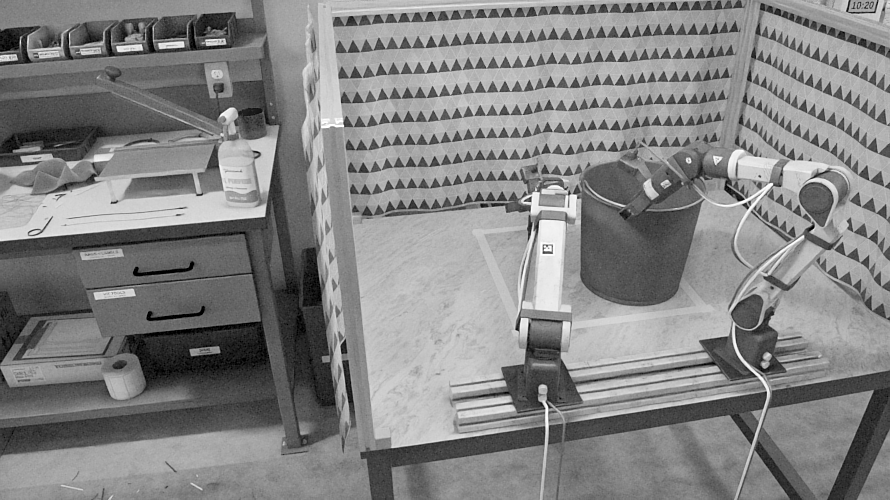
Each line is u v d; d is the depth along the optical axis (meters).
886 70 1.451
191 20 2.070
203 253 1.829
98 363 2.250
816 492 2.081
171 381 2.282
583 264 1.661
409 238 1.900
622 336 1.506
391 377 1.399
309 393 2.516
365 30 1.745
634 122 2.026
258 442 2.305
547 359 1.235
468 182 2.037
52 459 2.234
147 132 2.356
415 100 1.868
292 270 2.680
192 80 2.353
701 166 1.266
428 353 1.465
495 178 2.040
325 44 1.331
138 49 2.000
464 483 2.147
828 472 2.148
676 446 2.265
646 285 1.567
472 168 2.018
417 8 1.696
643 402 1.310
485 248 1.847
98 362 2.248
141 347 2.442
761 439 1.990
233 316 1.947
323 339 2.289
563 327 1.216
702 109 2.034
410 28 1.768
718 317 1.561
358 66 1.786
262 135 2.293
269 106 2.363
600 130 2.026
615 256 1.545
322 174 1.294
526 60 1.861
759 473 2.154
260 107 2.382
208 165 2.064
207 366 2.328
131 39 2.017
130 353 2.372
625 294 1.590
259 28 2.225
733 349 1.344
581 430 1.315
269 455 2.254
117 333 1.910
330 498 2.100
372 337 1.515
